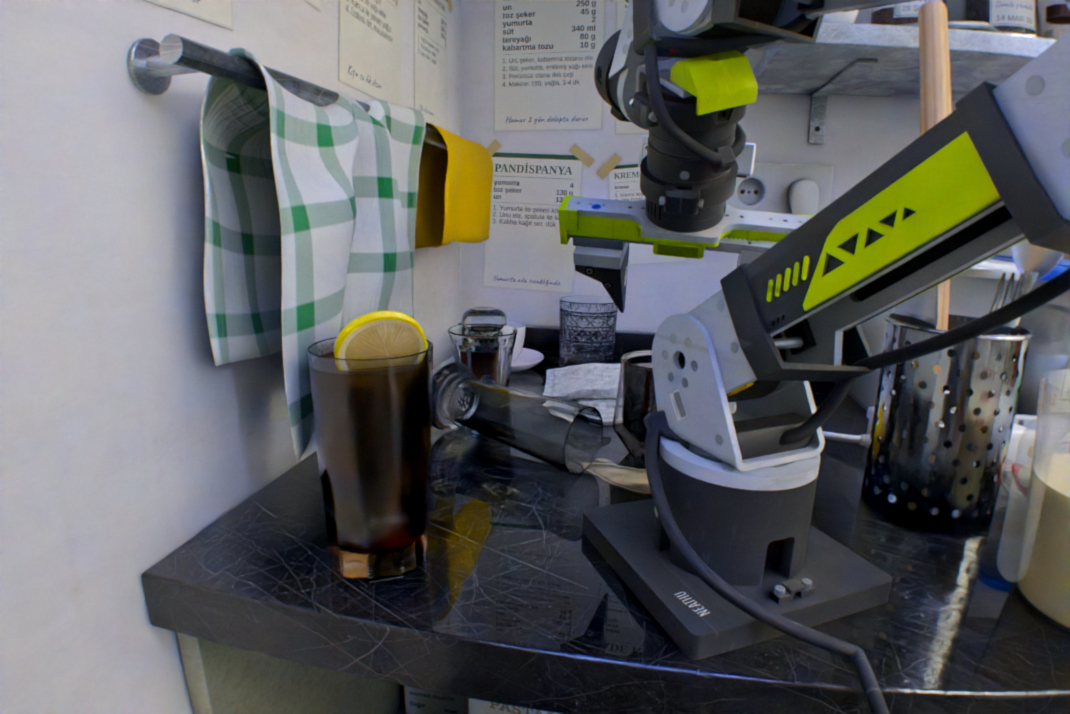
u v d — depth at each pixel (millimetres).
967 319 463
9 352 267
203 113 363
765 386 358
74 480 308
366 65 608
